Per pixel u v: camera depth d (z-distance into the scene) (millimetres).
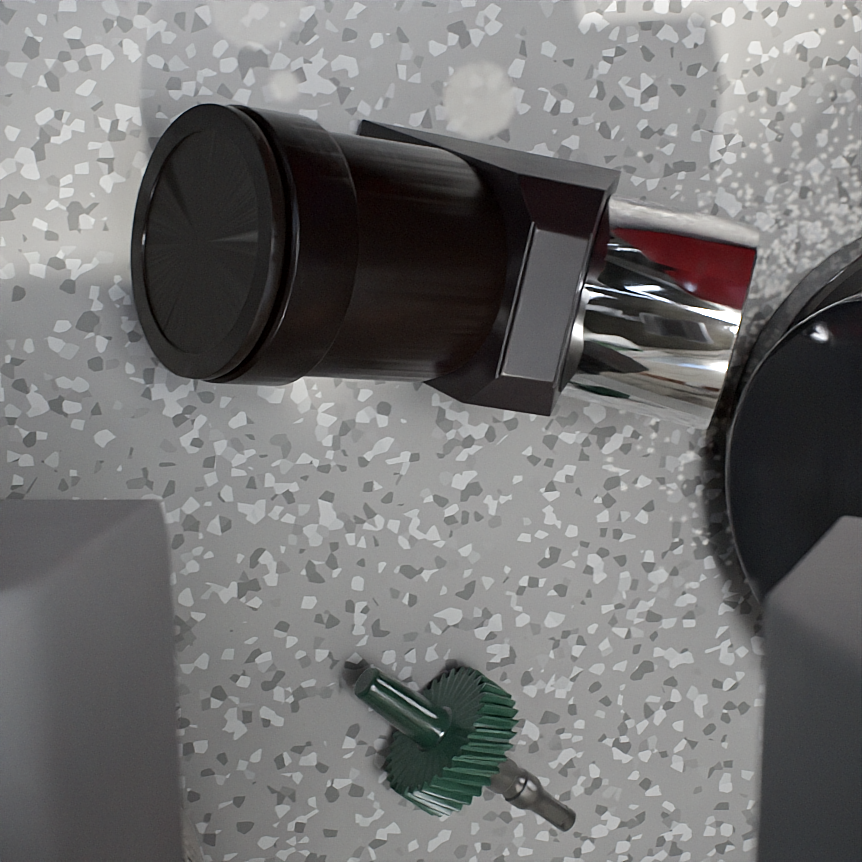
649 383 264
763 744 62
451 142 280
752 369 313
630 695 332
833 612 59
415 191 248
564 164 286
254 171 234
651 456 319
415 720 304
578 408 313
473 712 303
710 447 321
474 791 302
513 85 293
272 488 303
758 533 308
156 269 254
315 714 317
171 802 91
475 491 312
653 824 341
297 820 322
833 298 310
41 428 290
